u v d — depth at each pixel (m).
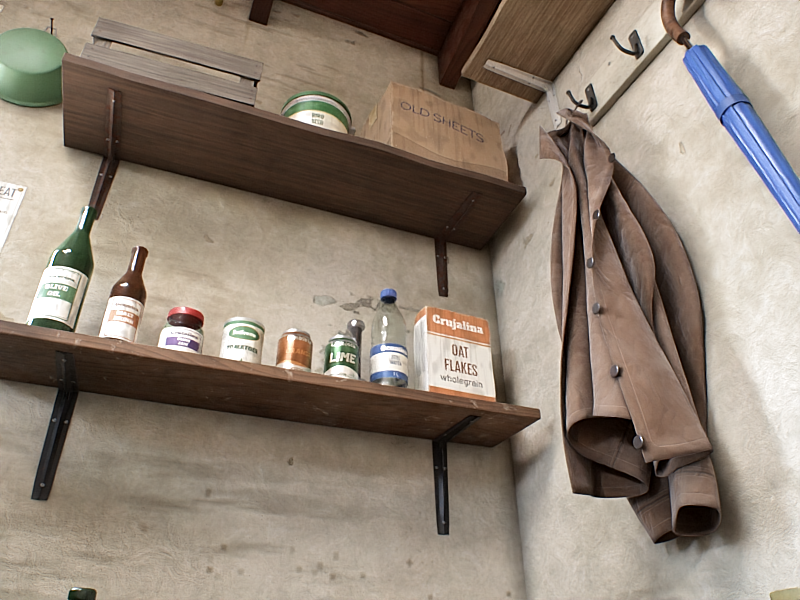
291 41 1.756
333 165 1.350
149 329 1.162
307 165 1.348
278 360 1.121
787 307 0.799
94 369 0.977
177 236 1.287
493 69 1.466
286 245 1.388
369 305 1.396
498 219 1.516
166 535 0.997
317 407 1.121
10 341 0.894
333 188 1.413
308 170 1.362
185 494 1.041
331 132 1.285
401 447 1.250
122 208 1.268
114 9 1.544
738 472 0.818
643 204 1.051
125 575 0.944
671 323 0.962
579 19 1.354
